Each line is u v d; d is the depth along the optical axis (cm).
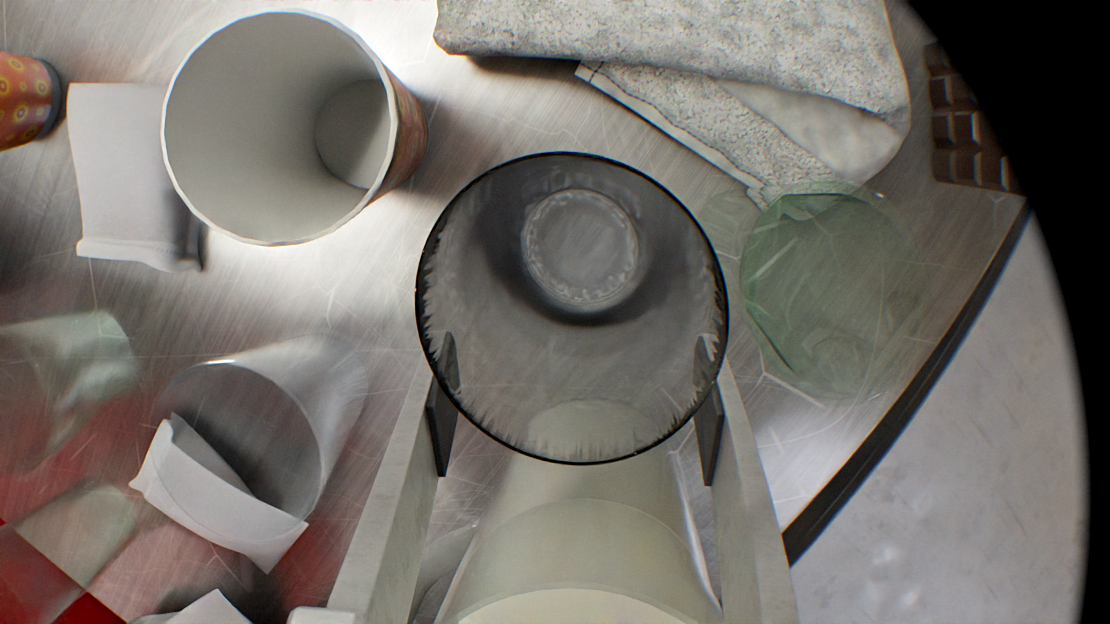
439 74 26.3
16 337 41.6
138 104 29.1
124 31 29.9
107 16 29.7
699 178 24.1
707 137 22.1
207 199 22.5
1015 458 31.8
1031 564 33.5
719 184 23.8
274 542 37.4
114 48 30.5
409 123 21.2
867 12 13.8
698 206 24.7
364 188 29.6
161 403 39.6
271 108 25.5
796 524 46.8
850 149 18.2
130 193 30.8
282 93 25.3
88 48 30.9
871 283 22.4
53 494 46.6
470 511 35.5
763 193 22.6
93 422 42.2
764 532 11.2
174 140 21.4
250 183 24.8
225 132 23.7
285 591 42.4
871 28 14.0
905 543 39.2
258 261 33.6
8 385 43.7
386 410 34.8
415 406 16.2
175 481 38.4
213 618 41.1
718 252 25.2
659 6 18.0
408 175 26.3
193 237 34.1
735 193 23.7
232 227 22.2
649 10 18.2
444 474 17.8
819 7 14.6
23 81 29.2
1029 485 31.7
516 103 25.7
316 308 33.7
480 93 26.1
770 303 25.1
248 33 19.5
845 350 24.3
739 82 19.6
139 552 45.7
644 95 22.1
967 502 35.4
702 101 20.9
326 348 34.4
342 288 32.7
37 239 37.7
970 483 34.7
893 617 41.8
